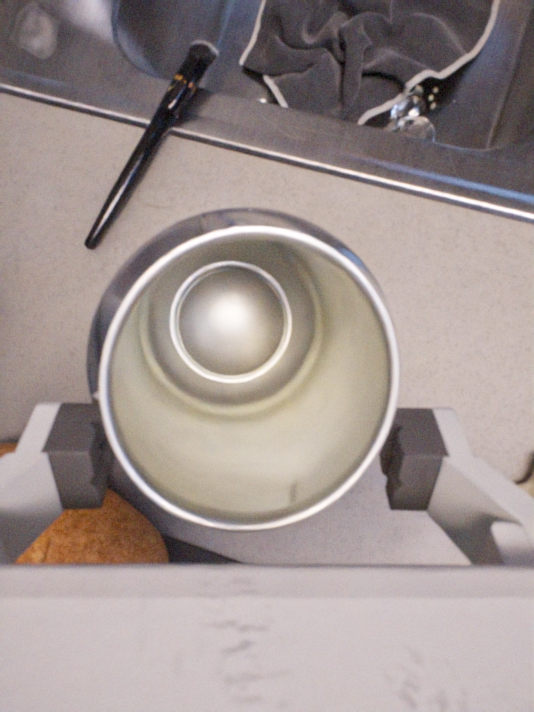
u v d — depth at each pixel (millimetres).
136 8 447
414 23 513
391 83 528
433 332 370
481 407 361
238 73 572
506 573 88
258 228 99
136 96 412
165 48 500
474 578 87
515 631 81
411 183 380
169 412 186
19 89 422
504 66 542
